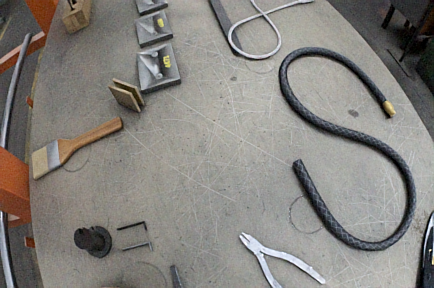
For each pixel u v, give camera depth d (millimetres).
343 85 422
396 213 321
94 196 352
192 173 364
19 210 385
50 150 375
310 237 319
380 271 287
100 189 356
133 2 560
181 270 307
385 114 395
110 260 312
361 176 351
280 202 342
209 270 307
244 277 301
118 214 340
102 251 311
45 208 343
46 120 416
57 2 666
